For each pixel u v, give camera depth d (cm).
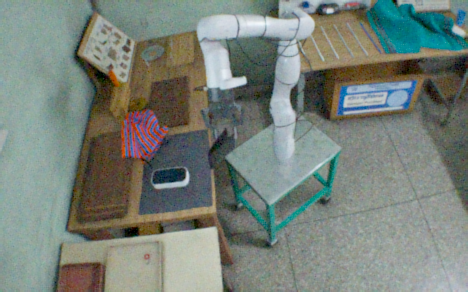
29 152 112.8
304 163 154.4
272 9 206.6
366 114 238.0
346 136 231.7
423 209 188.8
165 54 193.8
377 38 176.8
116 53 183.0
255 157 160.0
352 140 228.9
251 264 183.8
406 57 165.8
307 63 168.7
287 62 115.5
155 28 210.6
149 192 134.6
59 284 107.4
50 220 119.4
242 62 242.1
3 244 88.3
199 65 182.7
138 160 145.9
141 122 156.8
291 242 189.1
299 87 181.6
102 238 142.0
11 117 103.9
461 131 220.7
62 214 129.4
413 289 160.1
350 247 182.0
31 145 114.8
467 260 162.9
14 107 106.3
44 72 130.1
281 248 187.6
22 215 101.9
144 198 133.0
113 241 120.2
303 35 103.9
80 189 139.6
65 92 147.9
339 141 229.7
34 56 122.6
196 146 146.7
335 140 230.7
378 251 177.7
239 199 188.8
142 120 156.1
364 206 196.7
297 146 161.0
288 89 127.5
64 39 150.9
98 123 164.2
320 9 190.5
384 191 200.9
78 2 169.9
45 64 131.3
